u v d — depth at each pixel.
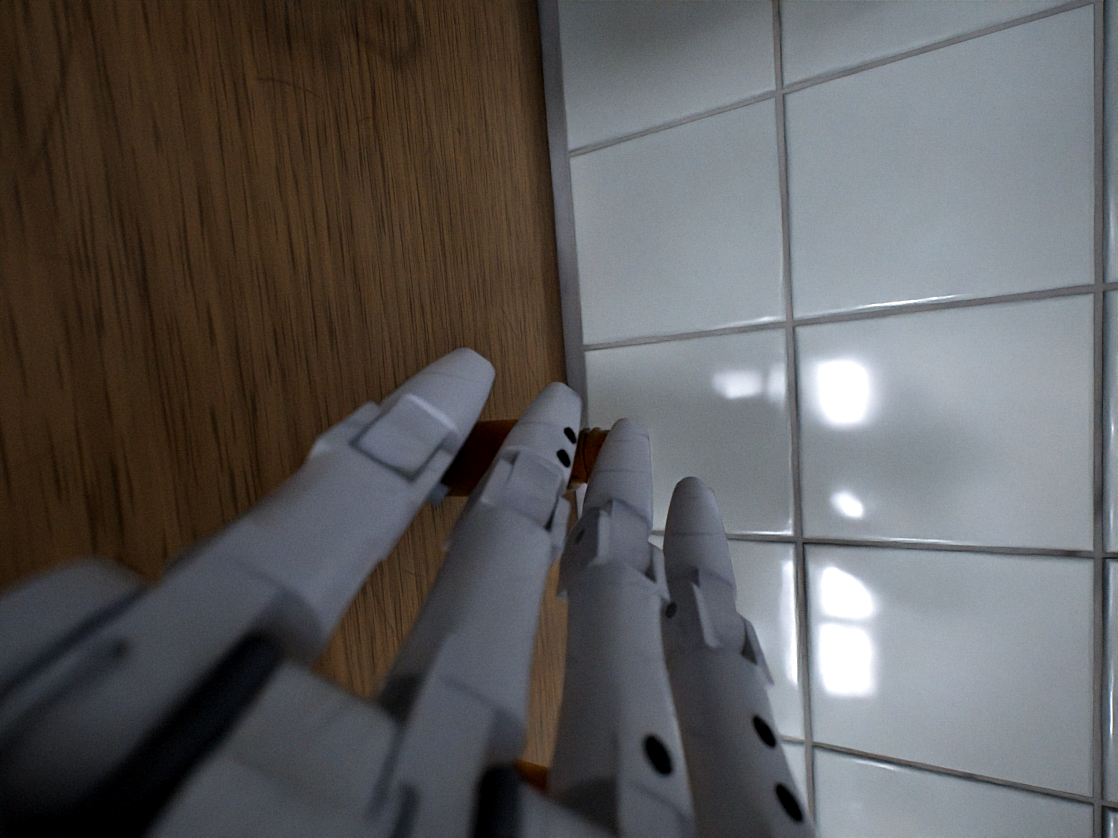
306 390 0.103
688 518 0.092
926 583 0.206
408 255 0.139
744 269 0.223
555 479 0.075
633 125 0.236
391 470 0.057
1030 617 0.193
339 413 0.112
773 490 0.227
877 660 0.216
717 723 0.057
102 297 0.071
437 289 0.152
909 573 0.208
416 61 0.147
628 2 0.232
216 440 0.085
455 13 0.171
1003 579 0.195
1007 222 0.184
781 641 0.232
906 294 0.199
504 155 0.204
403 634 0.129
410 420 0.064
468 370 0.079
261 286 0.095
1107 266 0.174
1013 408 0.188
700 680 0.062
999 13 0.179
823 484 0.218
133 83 0.076
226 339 0.088
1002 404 0.190
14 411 0.061
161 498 0.077
